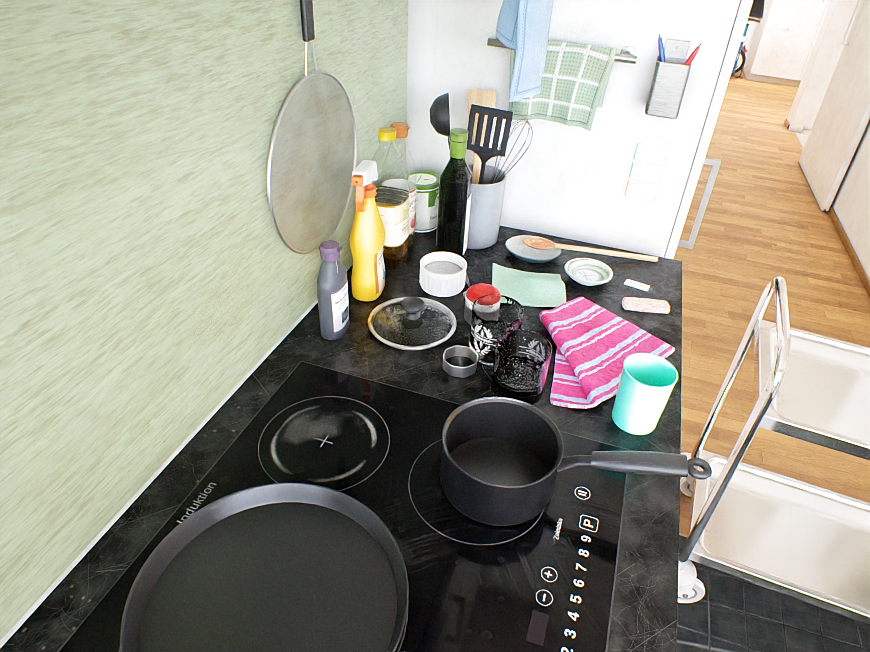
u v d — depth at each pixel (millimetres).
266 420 843
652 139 1160
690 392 2291
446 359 972
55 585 626
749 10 991
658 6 1032
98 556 658
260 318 915
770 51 6524
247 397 879
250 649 559
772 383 1128
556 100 1134
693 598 1560
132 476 712
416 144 1333
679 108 1062
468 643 601
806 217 3697
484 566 673
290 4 795
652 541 709
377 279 1080
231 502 678
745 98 6081
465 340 1016
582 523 726
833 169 3725
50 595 618
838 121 3823
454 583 655
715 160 1184
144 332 677
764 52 6549
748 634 1521
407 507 734
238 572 624
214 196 741
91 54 525
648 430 848
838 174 3633
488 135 1080
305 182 919
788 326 1176
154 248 661
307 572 628
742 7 992
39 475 577
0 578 557
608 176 1231
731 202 3825
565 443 833
